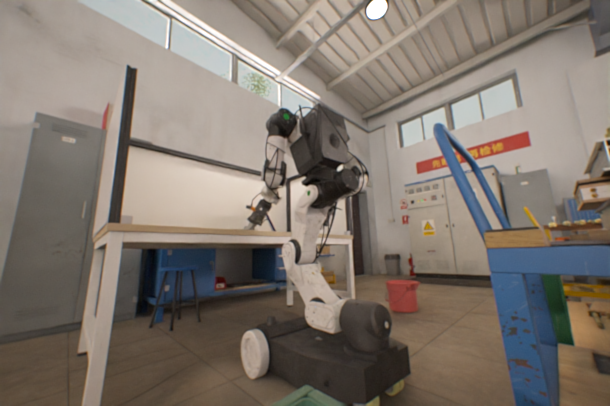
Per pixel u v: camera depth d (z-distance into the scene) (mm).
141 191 1823
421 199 4969
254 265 3433
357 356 876
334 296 1170
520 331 457
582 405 494
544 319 832
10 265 1794
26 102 2246
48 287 1899
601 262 399
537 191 3852
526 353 448
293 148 1300
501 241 490
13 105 2190
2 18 2234
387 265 5606
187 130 3217
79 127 2171
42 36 2397
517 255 470
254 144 3956
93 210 2143
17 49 2267
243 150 3788
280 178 1226
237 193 2383
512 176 4090
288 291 2580
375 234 6209
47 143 2019
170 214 1936
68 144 2103
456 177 613
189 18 3583
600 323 1176
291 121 1198
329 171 1146
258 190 2562
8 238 2050
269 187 1271
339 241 1992
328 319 1007
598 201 994
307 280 1212
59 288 1937
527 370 446
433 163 5427
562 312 923
